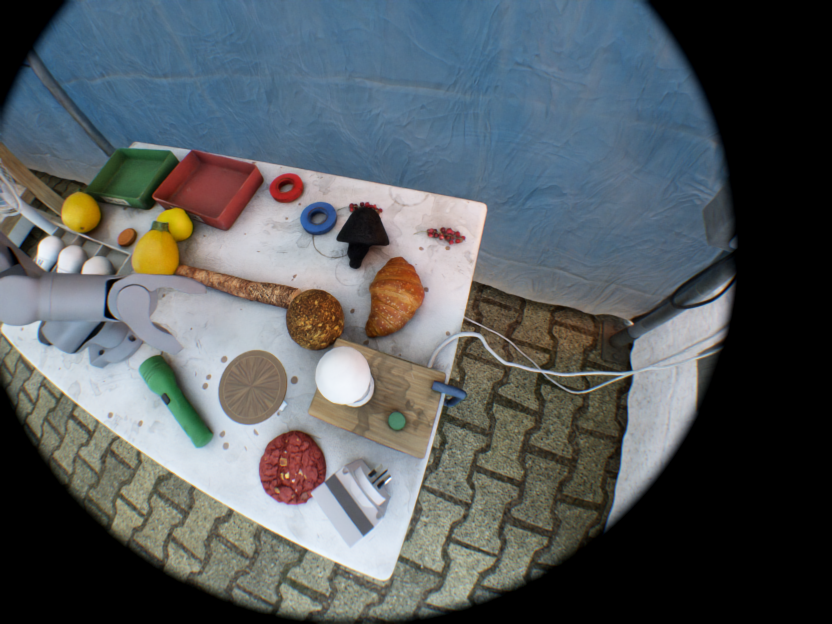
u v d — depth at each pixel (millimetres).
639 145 560
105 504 1039
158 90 910
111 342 530
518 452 989
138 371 538
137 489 1067
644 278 860
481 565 838
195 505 1026
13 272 336
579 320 1169
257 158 1061
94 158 1571
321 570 890
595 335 1134
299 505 410
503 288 1206
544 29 478
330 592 852
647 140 546
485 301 1266
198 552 942
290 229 647
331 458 436
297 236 636
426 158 810
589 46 464
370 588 848
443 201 629
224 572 903
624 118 538
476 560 848
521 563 818
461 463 1001
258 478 434
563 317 1185
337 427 456
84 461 1135
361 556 370
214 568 911
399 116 727
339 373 328
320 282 578
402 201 643
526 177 754
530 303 1232
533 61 532
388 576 356
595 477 906
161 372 493
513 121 648
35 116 1399
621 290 959
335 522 284
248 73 760
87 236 686
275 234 646
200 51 748
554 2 437
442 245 581
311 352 517
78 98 1105
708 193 566
